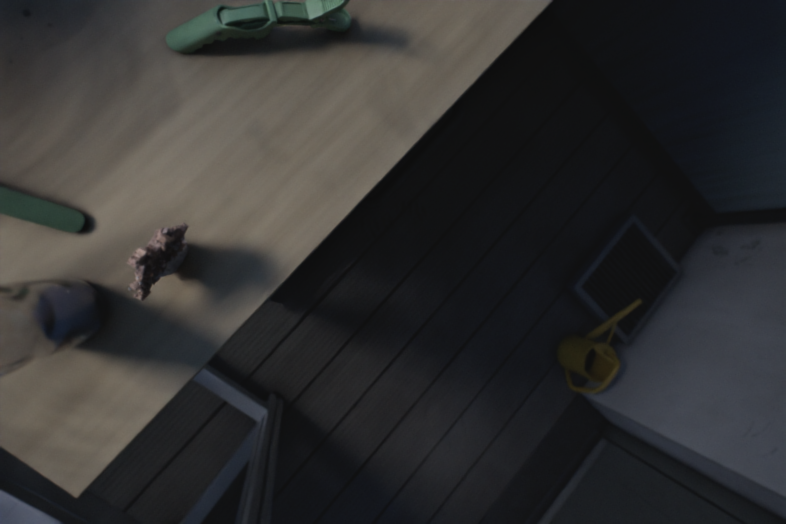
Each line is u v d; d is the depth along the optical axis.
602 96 1.297
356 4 0.253
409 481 1.163
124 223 0.225
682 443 0.946
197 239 0.233
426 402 1.172
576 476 1.259
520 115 1.231
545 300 1.257
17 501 0.369
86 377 0.221
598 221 1.299
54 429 0.218
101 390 0.223
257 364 1.064
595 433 1.303
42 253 0.216
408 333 1.158
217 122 0.235
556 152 1.261
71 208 0.216
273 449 0.784
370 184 0.256
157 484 1.013
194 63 0.232
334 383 1.111
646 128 1.230
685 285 1.282
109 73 0.222
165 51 0.229
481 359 1.211
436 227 1.173
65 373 0.219
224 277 0.237
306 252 0.248
